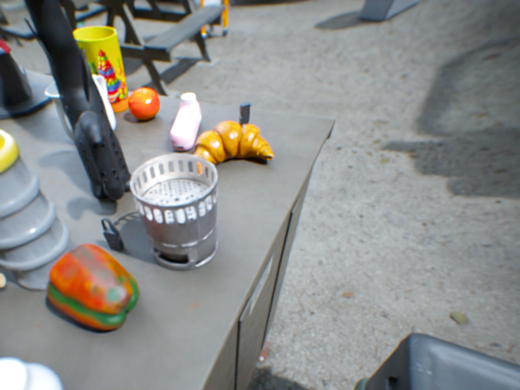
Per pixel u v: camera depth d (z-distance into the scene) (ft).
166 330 1.017
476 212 5.516
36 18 1.140
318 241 5.352
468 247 5.040
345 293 4.601
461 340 4.089
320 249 5.227
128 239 1.324
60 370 0.956
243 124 1.798
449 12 11.086
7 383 0.695
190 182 1.153
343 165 6.781
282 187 1.484
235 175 1.582
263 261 1.192
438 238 5.199
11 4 16.059
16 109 2.236
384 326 4.234
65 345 1.011
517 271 4.724
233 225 1.333
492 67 8.541
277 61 11.266
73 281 0.911
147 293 1.124
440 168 6.390
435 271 4.776
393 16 12.045
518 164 6.188
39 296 1.153
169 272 1.183
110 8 9.765
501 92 7.790
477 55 9.069
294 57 11.330
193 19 10.144
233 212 1.391
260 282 1.535
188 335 0.999
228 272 1.161
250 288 1.112
